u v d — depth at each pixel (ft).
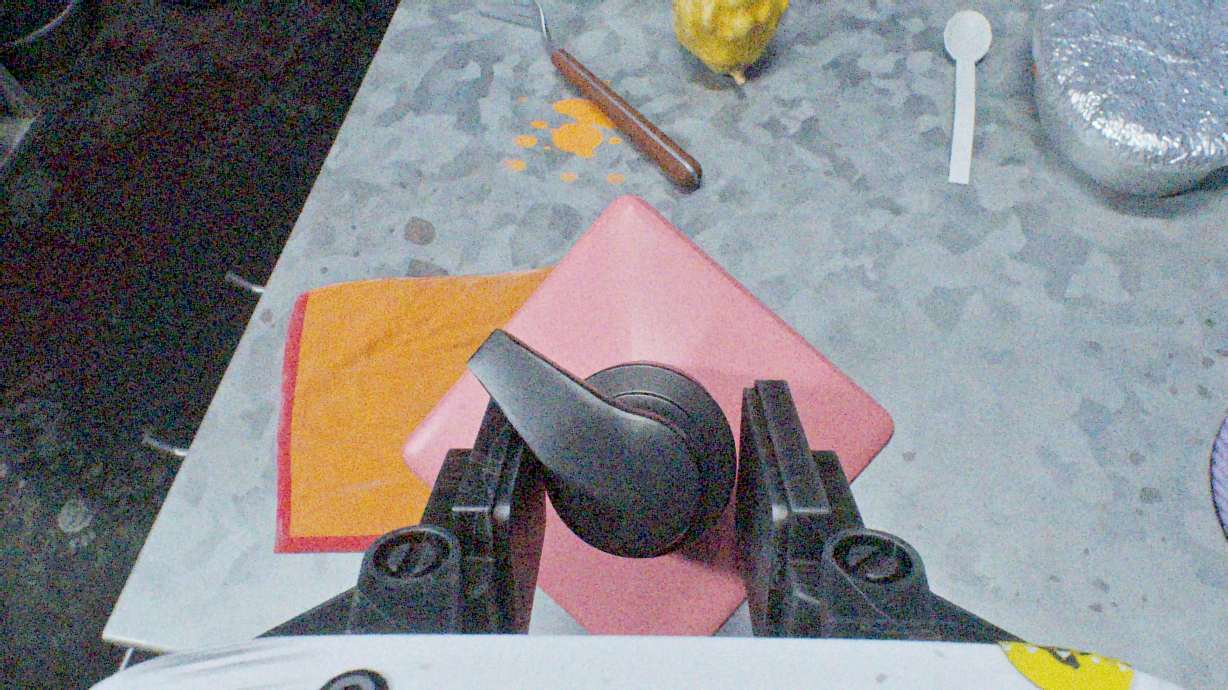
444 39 1.660
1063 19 1.339
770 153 1.437
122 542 4.006
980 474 1.118
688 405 0.476
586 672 0.223
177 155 5.326
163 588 1.130
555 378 0.406
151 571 1.144
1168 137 1.200
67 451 4.287
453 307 1.288
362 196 1.464
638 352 0.563
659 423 0.398
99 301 4.772
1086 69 1.280
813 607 0.343
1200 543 1.049
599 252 0.581
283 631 0.330
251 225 4.971
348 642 0.235
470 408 0.587
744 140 1.457
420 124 1.544
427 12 1.707
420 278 1.320
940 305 1.256
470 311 1.284
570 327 0.577
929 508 1.100
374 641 0.235
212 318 4.644
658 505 0.396
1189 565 1.037
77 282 4.857
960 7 1.584
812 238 1.338
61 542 4.032
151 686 0.224
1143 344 1.195
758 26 1.422
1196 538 1.052
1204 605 1.012
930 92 1.479
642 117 1.438
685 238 0.585
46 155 5.426
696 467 0.397
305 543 1.140
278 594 1.113
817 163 1.417
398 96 1.587
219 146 5.337
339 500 1.168
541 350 0.579
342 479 1.184
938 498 1.106
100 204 5.162
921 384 1.192
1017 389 1.176
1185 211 1.306
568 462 0.400
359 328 1.289
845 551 0.352
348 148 1.527
